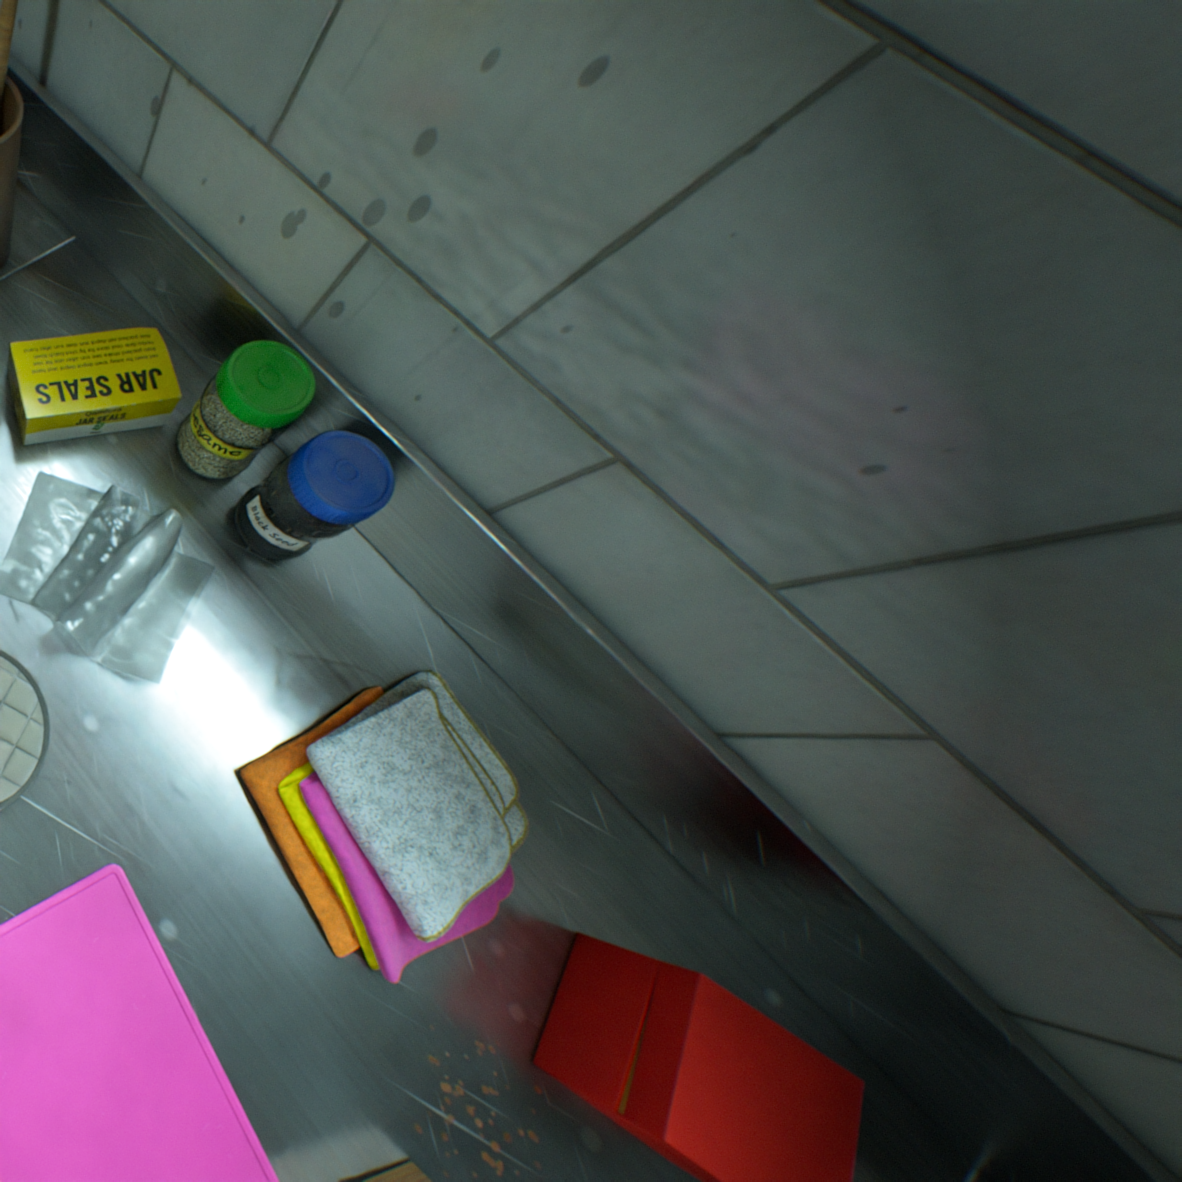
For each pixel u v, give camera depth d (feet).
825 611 0.904
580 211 0.866
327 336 1.339
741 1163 0.974
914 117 0.612
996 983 1.006
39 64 1.576
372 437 1.349
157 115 1.371
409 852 1.218
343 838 1.251
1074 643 0.727
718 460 0.903
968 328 0.659
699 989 1.058
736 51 0.677
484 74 0.864
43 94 1.586
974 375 0.673
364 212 1.115
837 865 1.074
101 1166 1.123
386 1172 1.139
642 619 1.134
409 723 1.317
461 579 1.377
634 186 0.806
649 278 0.847
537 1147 1.169
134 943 1.239
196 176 1.376
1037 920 0.912
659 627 1.117
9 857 1.286
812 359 0.766
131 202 1.537
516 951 1.274
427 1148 1.161
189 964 1.239
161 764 1.359
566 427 1.048
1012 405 0.664
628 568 1.101
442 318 1.112
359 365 1.316
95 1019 1.195
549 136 0.846
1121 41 0.514
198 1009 1.215
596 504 1.081
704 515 0.958
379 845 1.225
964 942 1.009
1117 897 0.828
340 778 1.260
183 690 1.412
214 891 1.283
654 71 0.734
